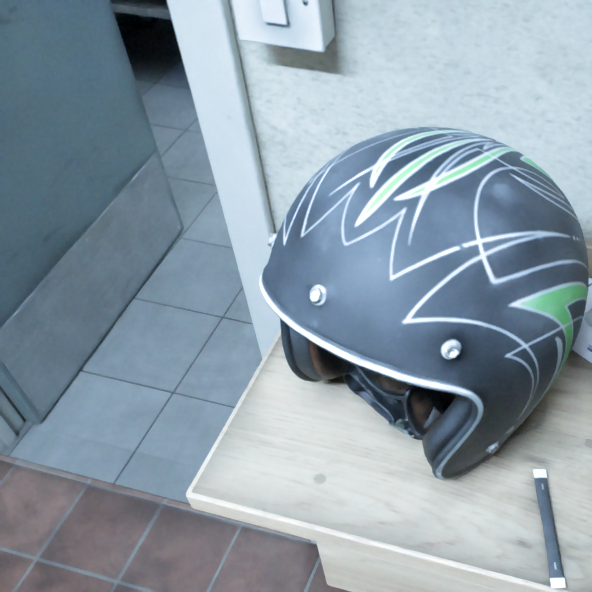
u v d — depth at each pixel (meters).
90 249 1.845
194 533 1.602
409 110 0.710
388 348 0.452
